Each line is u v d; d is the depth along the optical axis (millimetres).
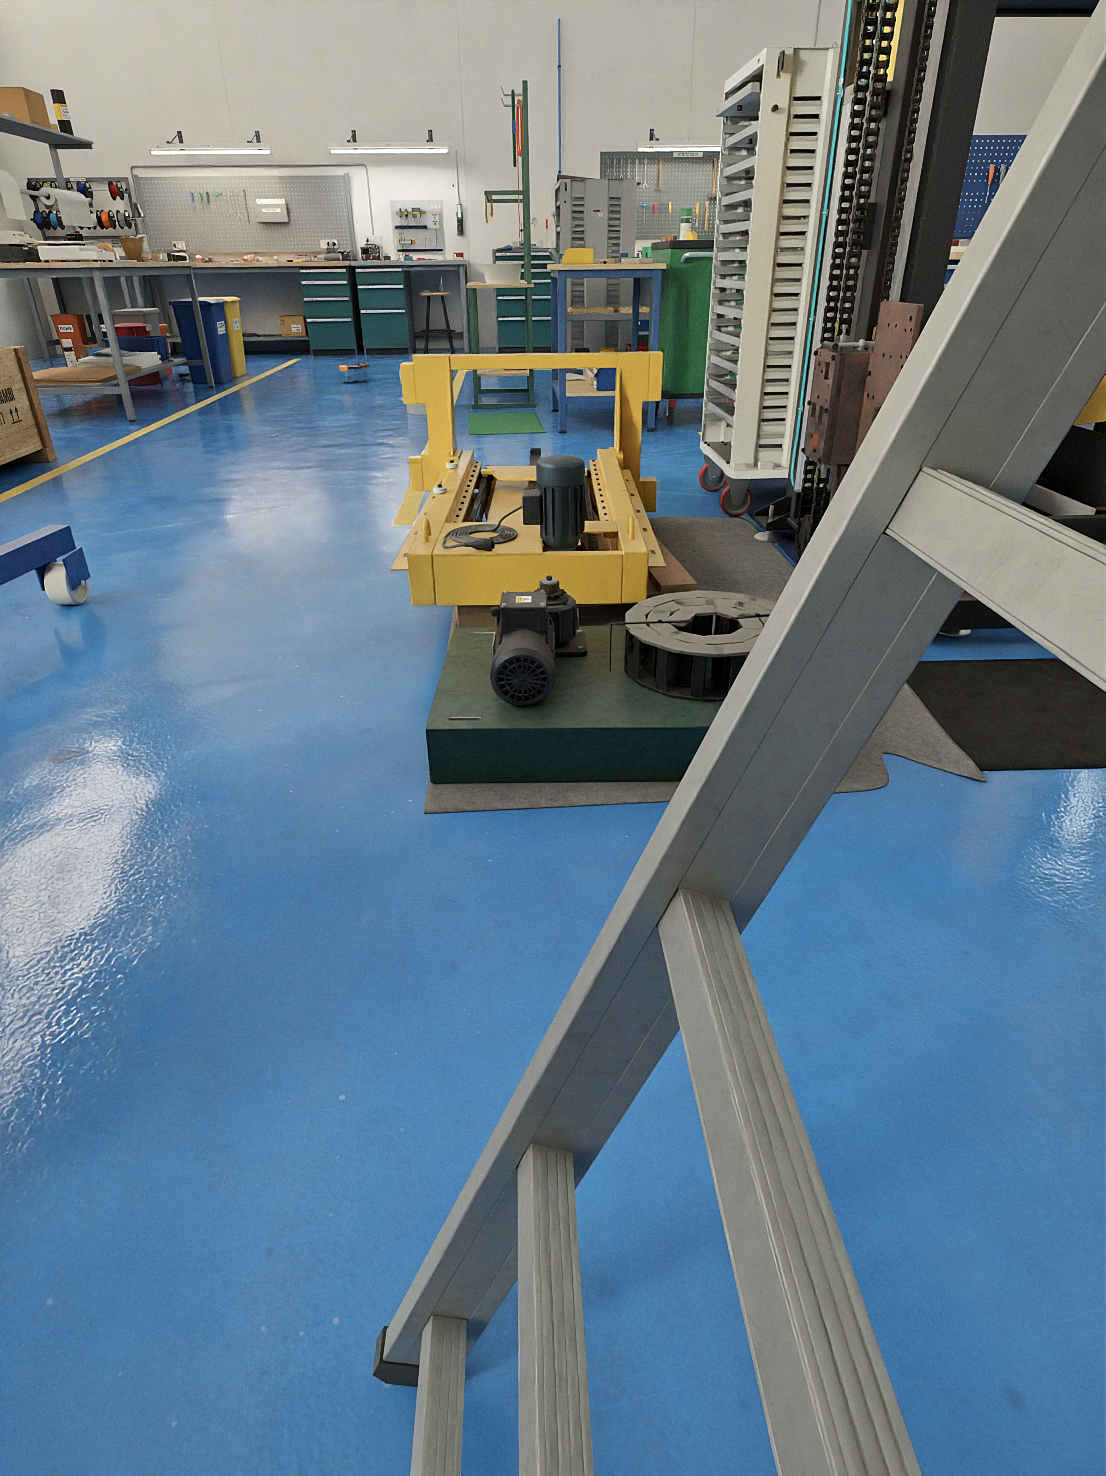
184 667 2109
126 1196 910
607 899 1326
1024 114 9110
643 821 1510
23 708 1921
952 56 1890
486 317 9795
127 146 8839
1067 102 292
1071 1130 968
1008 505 296
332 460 4317
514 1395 747
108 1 8272
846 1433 249
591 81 8776
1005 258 310
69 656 2176
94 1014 1133
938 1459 704
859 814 1522
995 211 316
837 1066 1048
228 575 2731
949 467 349
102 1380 760
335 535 3122
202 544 3038
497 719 1593
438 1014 1127
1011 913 1289
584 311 6379
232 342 7412
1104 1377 754
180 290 9503
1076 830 1473
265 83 8645
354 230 9309
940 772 1643
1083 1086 1019
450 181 9135
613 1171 930
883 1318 798
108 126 8750
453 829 1494
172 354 9591
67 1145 964
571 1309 491
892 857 1412
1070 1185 911
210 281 9475
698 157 9134
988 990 1154
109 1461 709
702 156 9131
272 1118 992
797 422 2968
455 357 2878
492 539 2068
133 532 3185
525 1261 521
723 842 446
